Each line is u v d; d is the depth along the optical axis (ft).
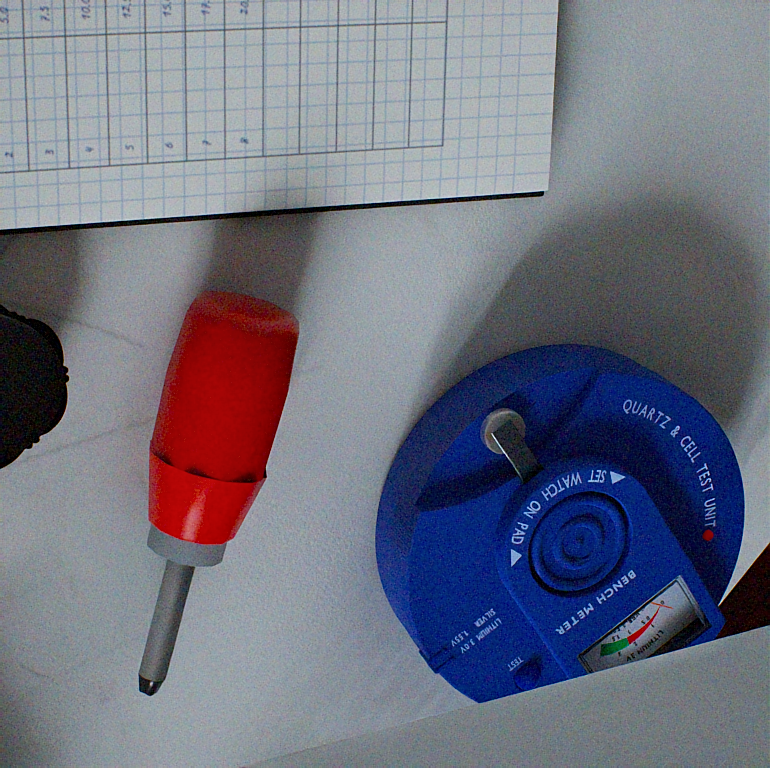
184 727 1.620
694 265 1.650
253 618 1.609
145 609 1.568
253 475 1.463
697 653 0.184
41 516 1.506
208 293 1.458
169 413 1.449
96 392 1.488
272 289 1.513
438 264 1.559
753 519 1.769
